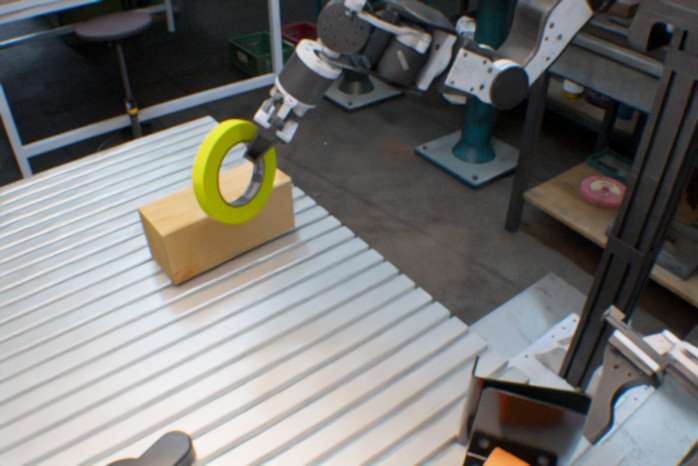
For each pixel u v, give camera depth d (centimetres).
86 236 86.2
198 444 58.6
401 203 226.0
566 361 97.0
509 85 67.4
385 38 61.7
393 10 58.5
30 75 339.2
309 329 71.6
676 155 66.6
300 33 356.2
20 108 300.7
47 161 253.8
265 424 61.1
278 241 85.3
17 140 215.0
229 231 79.0
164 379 65.2
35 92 317.5
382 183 237.2
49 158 255.9
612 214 190.8
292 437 59.5
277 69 270.4
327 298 75.9
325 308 74.5
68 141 228.4
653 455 87.9
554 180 207.2
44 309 73.7
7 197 94.9
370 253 83.2
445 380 66.9
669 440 89.9
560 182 206.2
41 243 84.8
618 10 152.0
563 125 280.5
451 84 64.8
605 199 193.3
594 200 194.1
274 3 250.4
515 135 271.1
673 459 87.1
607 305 84.9
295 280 78.7
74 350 68.2
